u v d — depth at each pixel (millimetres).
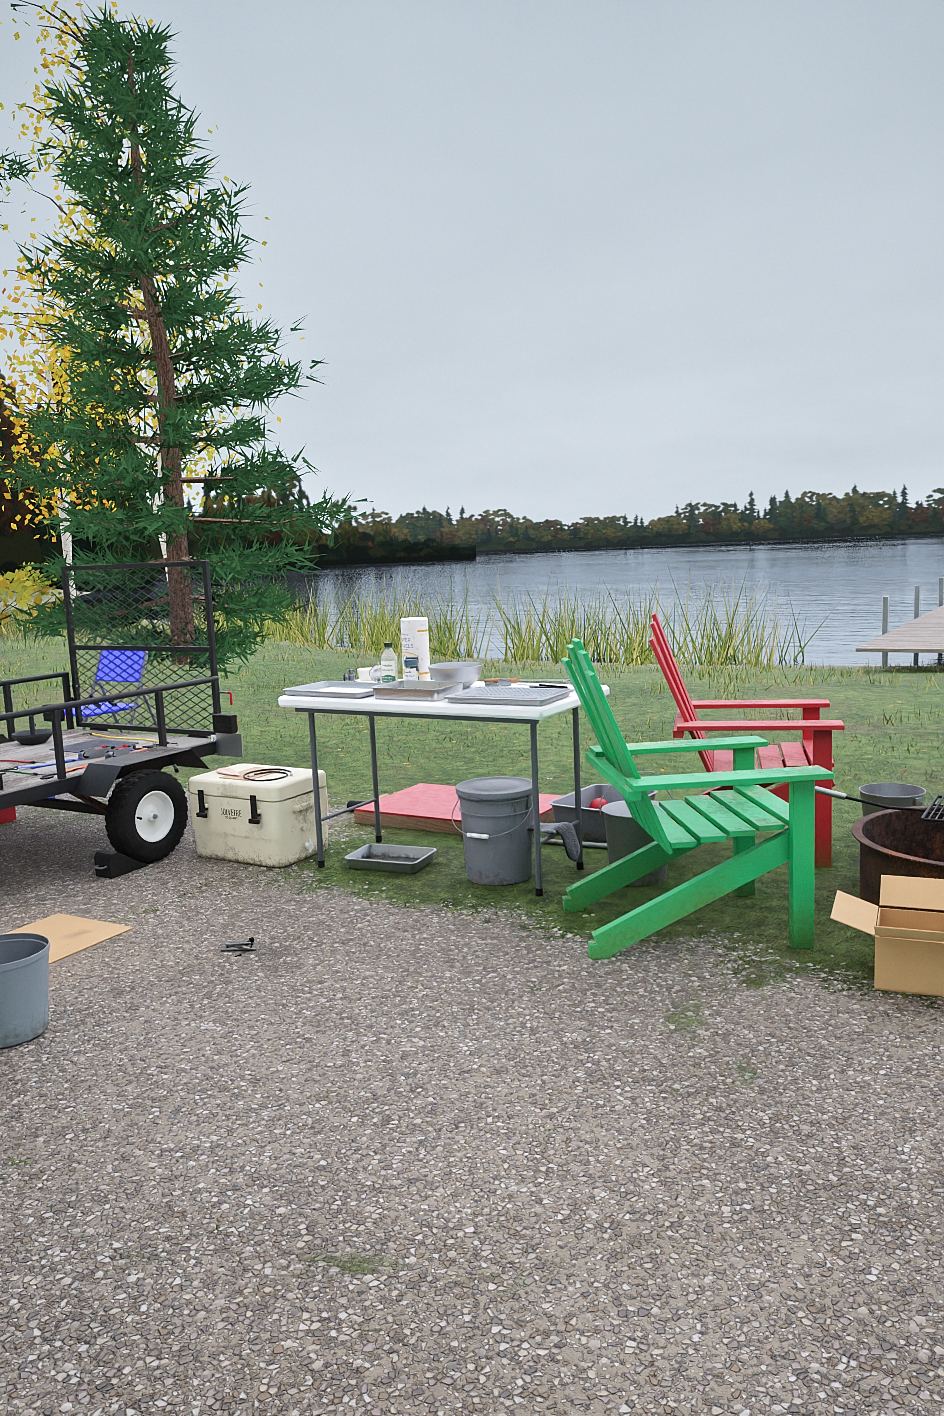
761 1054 2808
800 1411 1667
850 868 4301
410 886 4319
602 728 3714
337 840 5048
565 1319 1886
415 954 3599
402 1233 2141
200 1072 2844
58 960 3687
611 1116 2539
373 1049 2931
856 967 3329
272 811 4591
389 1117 2579
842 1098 2574
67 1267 2083
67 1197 2312
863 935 3592
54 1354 1856
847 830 4840
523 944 3646
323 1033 3042
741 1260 2018
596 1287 1963
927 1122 2455
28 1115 2662
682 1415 1669
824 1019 2991
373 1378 1771
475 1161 2379
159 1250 2122
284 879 4485
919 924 3341
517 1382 1749
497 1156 2395
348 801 5583
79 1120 2628
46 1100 2733
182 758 5017
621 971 3383
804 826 3445
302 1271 2042
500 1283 1985
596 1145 2416
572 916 3895
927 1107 2518
